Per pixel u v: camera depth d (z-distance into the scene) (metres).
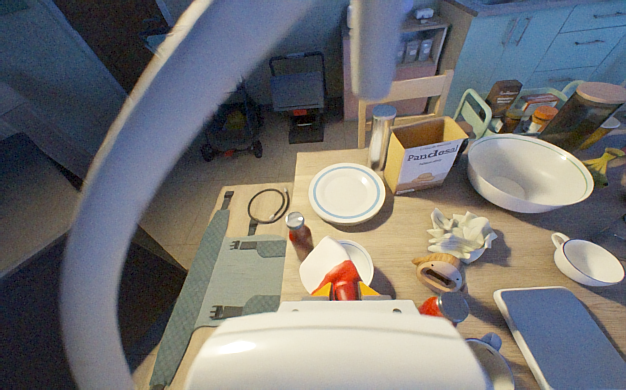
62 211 0.690
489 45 1.504
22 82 1.711
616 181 0.619
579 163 0.544
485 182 0.541
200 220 1.621
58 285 0.681
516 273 0.495
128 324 0.929
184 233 1.561
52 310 0.691
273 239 0.939
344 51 1.709
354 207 0.644
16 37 1.692
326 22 1.887
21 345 0.657
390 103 2.033
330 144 2.030
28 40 1.759
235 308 0.770
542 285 0.474
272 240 0.937
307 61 2.132
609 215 0.557
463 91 1.756
